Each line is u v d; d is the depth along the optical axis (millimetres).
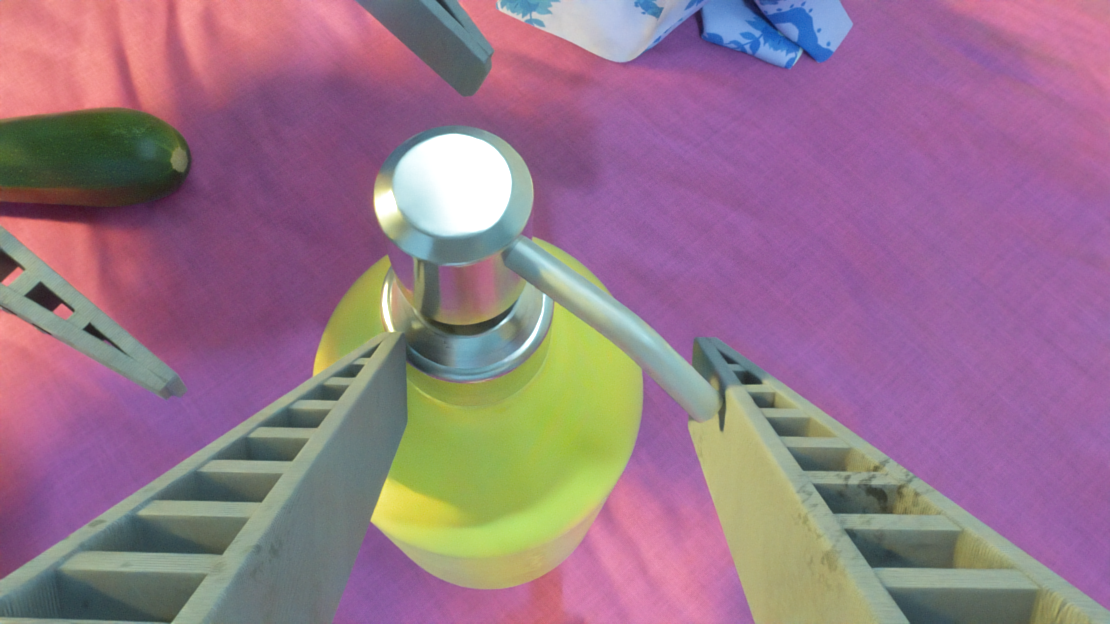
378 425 127
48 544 381
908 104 497
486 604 370
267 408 109
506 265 122
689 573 377
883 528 80
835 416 410
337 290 441
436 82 504
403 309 151
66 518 387
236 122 490
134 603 71
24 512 388
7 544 381
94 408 411
